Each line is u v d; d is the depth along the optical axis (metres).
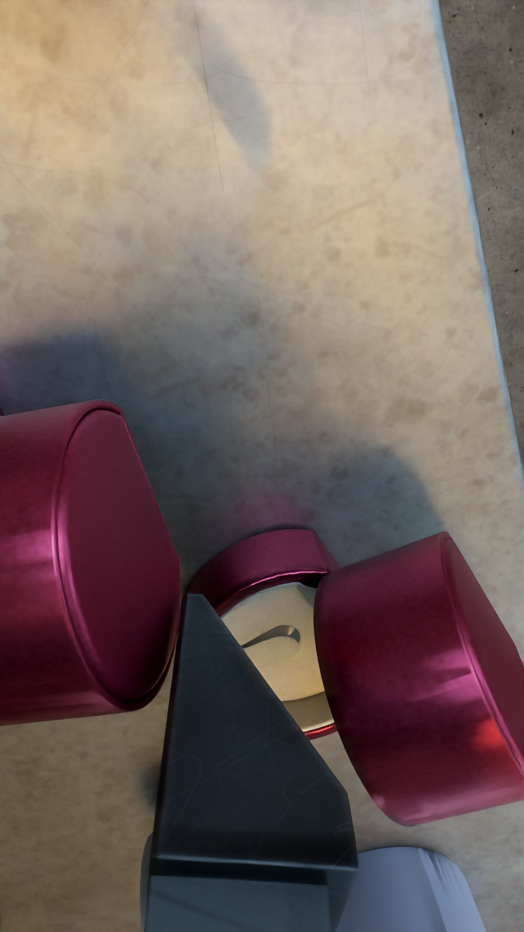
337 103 0.152
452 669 0.142
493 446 0.194
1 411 0.169
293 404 0.181
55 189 0.152
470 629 0.147
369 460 0.191
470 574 0.169
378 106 0.154
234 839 0.102
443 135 0.158
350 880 0.103
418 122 0.156
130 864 0.246
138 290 0.164
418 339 0.178
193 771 0.112
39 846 0.237
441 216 0.166
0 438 0.127
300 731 0.123
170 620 0.152
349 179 0.159
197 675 0.133
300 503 0.194
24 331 0.164
